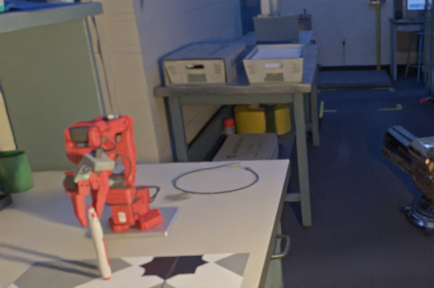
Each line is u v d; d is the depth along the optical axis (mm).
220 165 1729
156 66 2998
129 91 2803
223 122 4160
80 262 1156
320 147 4825
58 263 1153
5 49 1564
